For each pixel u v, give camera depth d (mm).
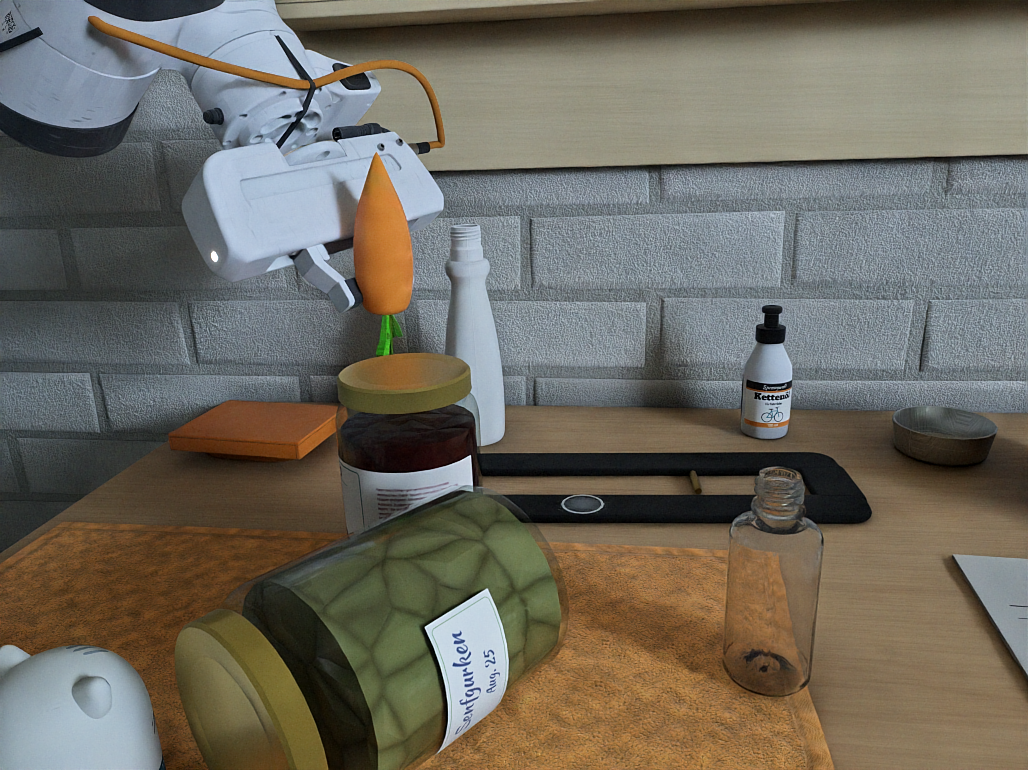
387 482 432
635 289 786
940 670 413
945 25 658
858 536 548
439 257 800
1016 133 676
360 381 439
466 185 774
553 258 784
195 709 330
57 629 468
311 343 849
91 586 512
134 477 687
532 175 762
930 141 687
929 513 576
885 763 355
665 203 756
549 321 806
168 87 784
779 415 709
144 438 921
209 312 855
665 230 761
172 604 489
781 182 732
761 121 701
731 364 793
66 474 948
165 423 906
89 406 913
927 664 418
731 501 589
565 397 828
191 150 800
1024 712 383
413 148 656
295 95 556
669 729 374
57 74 505
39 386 914
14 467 960
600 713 386
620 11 675
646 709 387
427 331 828
